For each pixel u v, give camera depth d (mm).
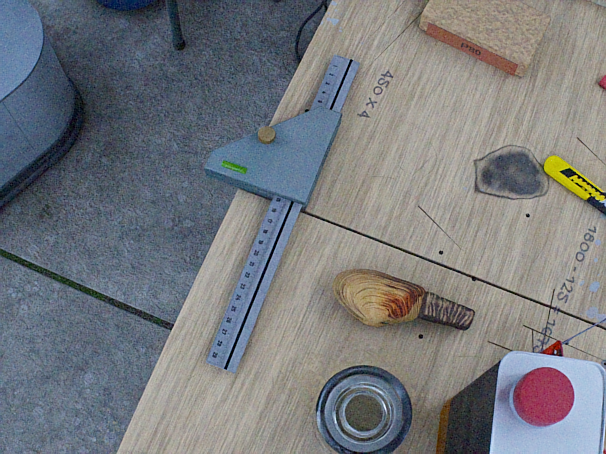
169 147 1617
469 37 711
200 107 1652
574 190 686
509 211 682
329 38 728
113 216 1558
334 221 668
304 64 716
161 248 1543
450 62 728
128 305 1503
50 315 1482
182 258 1540
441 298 633
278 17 1741
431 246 666
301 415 612
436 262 664
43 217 1546
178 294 1515
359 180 681
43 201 1558
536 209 684
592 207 689
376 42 730
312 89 708
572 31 752
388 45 730
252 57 1702
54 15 1709
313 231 663
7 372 1437
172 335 625
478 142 702
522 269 665
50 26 1696
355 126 699
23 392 1428
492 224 677
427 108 710
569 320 653
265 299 641
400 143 696
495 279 660
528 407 415
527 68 714
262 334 631
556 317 653
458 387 628
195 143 1624
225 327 620
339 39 728
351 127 698
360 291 615
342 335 635
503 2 724
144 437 596
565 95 726
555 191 692
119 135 1618
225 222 660
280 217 654
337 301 644
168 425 601
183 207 1575
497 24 715
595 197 684
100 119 1628
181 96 1658
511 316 650
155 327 1490
